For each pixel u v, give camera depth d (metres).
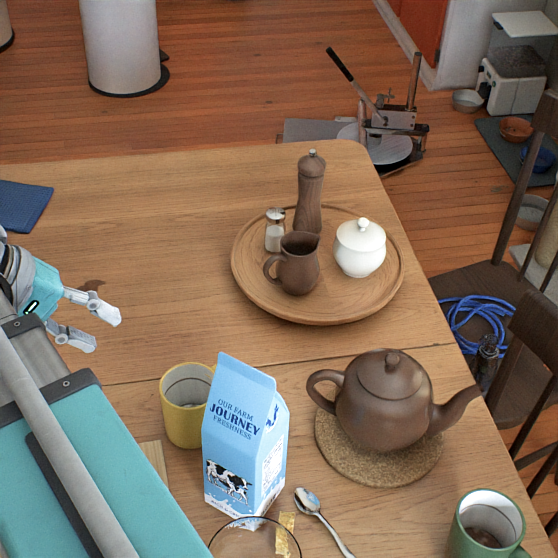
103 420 0.490
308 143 1.711
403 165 2.927
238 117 3.181
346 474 1.098
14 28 3.691
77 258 1.419
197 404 1.178
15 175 1.596
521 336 1.233
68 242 1.450
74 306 1.331
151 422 1.162
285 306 1.304
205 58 3.532
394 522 1.055
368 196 1.579
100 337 1.282
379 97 2.857
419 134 2.932
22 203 1.518
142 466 0.467
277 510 1.063
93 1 3.006
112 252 1.434
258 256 1.392
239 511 1.029
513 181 2.892
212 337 1.289
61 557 0.424
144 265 1.411
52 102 3.223
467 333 1.726
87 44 3.174
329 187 1.597
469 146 3.076
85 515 0.414
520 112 3.241
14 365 0.483
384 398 1.042
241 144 3.040
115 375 1.225
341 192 1.586
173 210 1.528
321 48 3.634
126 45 3.118
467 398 1.067
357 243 1.305
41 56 3.501
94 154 2.963
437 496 1.086
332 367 1.250
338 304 1.311
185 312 1.329
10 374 0.478
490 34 3.248
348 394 1.069
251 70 3.464
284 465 1.049
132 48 3.136
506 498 0.978
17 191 1.548
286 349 1.275
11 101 3.219
